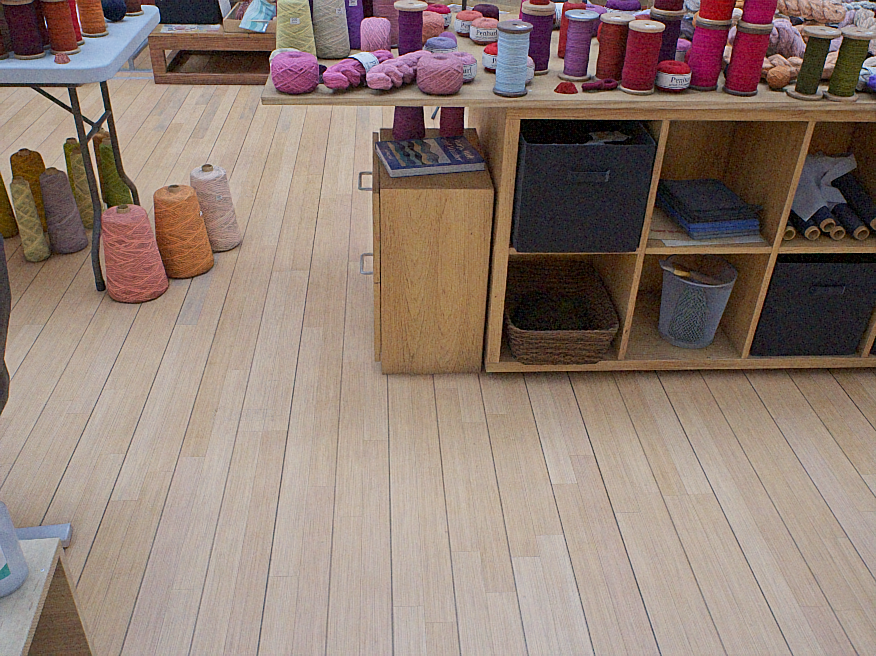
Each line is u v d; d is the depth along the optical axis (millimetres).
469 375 2300
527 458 2018
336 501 1877
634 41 1830
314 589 1669
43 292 2608
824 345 2303
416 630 1594
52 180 2693
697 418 2168
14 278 2676
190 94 4327
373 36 1966
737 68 1874
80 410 2123
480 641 1577
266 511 1845
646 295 2582
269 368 2301
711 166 2391
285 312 2550
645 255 2542
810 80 1873
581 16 1877
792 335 2277
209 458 1985
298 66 1775
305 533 1794
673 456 2039
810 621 1638
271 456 1998
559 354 2221
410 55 1900
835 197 2233
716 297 2377
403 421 2123
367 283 2715
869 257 2257
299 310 2562
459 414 2154
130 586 1662
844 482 1978
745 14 1824
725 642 1591
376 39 1969
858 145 2329
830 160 2254
